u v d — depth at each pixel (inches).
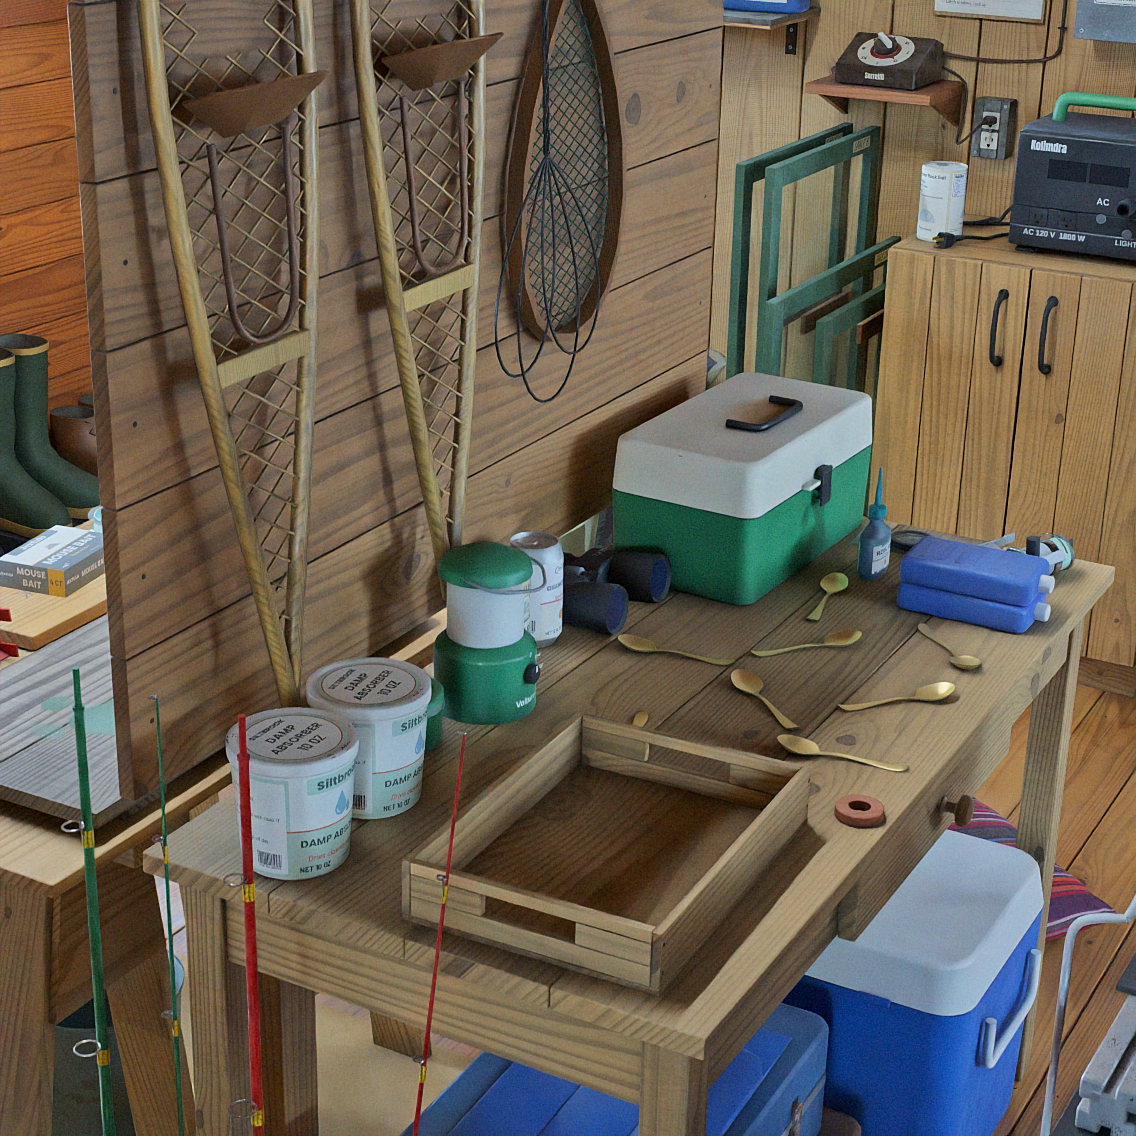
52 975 84.50
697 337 110.98
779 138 174.14
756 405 104.90
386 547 87.75
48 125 189.15
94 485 186.23
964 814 85.94
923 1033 99.16
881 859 80.89
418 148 83.84
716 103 107.28
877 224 172.41
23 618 97.44
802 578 102.67
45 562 100.13
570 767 82.53
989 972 100.75
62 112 190.39
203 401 74.88
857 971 100.03
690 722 87.61
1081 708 158.21
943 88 161.58
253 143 72.53
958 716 88.69
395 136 82.23
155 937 89.75
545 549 92.57
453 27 82.85
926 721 88.18
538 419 97.25
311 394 77.25
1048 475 155.75
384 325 84.24
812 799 81.56
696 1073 69.31
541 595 93.05
